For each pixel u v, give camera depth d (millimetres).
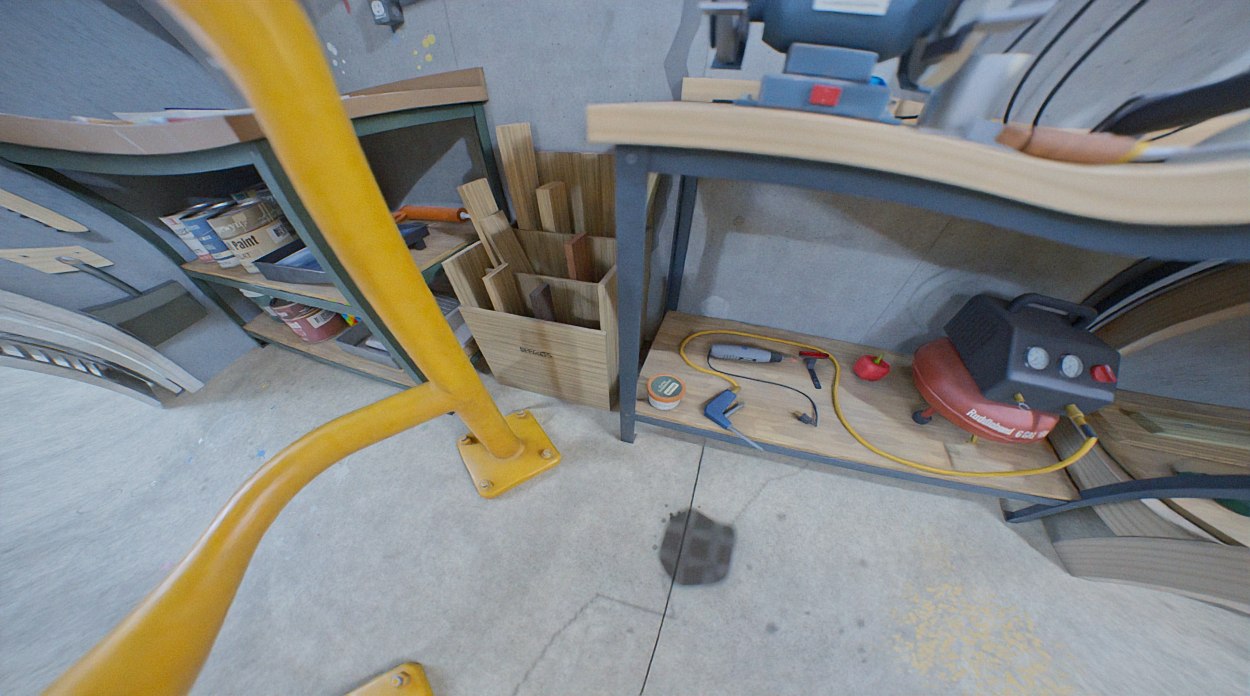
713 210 785
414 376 799
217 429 874
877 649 505
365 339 1028
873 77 404
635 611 590
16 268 646
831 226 724
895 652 496
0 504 677
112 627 496
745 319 1022
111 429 846
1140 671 464
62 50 651
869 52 272
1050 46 331
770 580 628
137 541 599
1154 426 587
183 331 928
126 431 841
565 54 591
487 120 750
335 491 758
